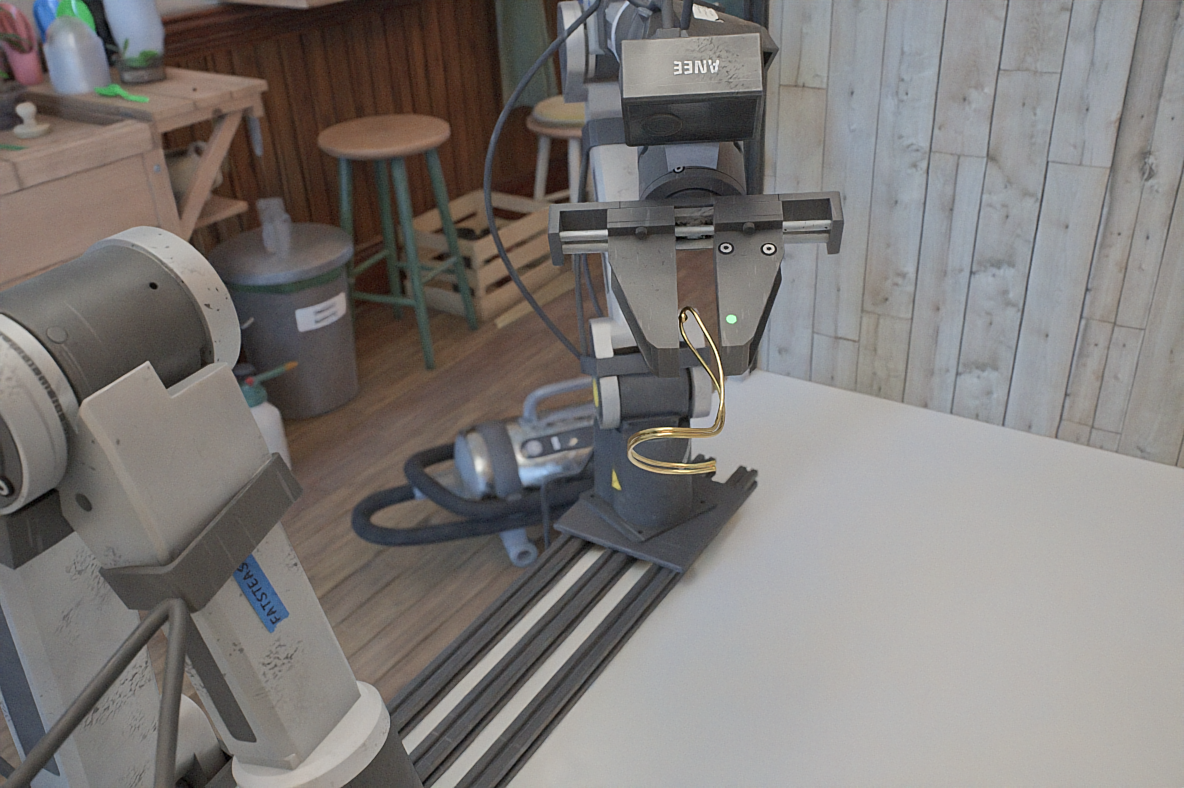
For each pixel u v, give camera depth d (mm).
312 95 2829
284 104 2755
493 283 3285
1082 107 920
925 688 779
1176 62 868
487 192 849
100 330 329
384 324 3085
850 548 926
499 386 2725
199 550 333
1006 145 968
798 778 712
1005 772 709
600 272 3359
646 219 532
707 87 483
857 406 1139
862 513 970
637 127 508
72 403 318
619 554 900
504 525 1984
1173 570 882
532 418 2038
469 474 1989
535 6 3302
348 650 1889
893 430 1093
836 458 1052
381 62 3000
